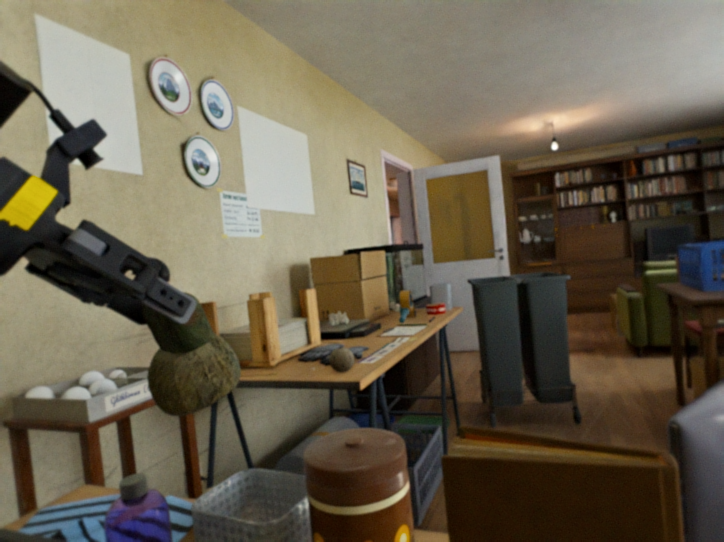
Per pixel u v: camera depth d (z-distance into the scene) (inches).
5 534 8.15
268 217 97.61
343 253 130.71
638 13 111.20
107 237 12.57
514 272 293.00
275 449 93.37
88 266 12.57
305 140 115.09
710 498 35.14
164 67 73.22
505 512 11.96
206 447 75.80
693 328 114.20
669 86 170.72
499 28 111.84
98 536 24.87
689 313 151.78
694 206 254.71
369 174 154.61
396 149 184.62
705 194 241.70
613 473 11.07
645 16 113.11
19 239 12.31
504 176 291.47
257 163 95.28
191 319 15.19
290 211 105.80
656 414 109.46
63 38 58.41
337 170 131.41
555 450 12.40
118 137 64.77
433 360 149.66
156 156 70.94
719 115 224.31
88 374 48.47
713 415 37.09
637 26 118.19
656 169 252.92
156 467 66.41
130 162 66.30
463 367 170.50
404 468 18.02
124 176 65.31
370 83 138.88
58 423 40.05
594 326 223.34
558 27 114.39
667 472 10.74
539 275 126.68
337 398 120.25
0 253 12.26
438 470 87.18
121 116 65.51
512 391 110.61
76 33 60.12
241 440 76.54
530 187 285.74
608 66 144.29
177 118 75.64
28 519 27.74
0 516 47.99
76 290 15.10
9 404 49.59
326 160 125.38
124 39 67.17
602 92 169.97
